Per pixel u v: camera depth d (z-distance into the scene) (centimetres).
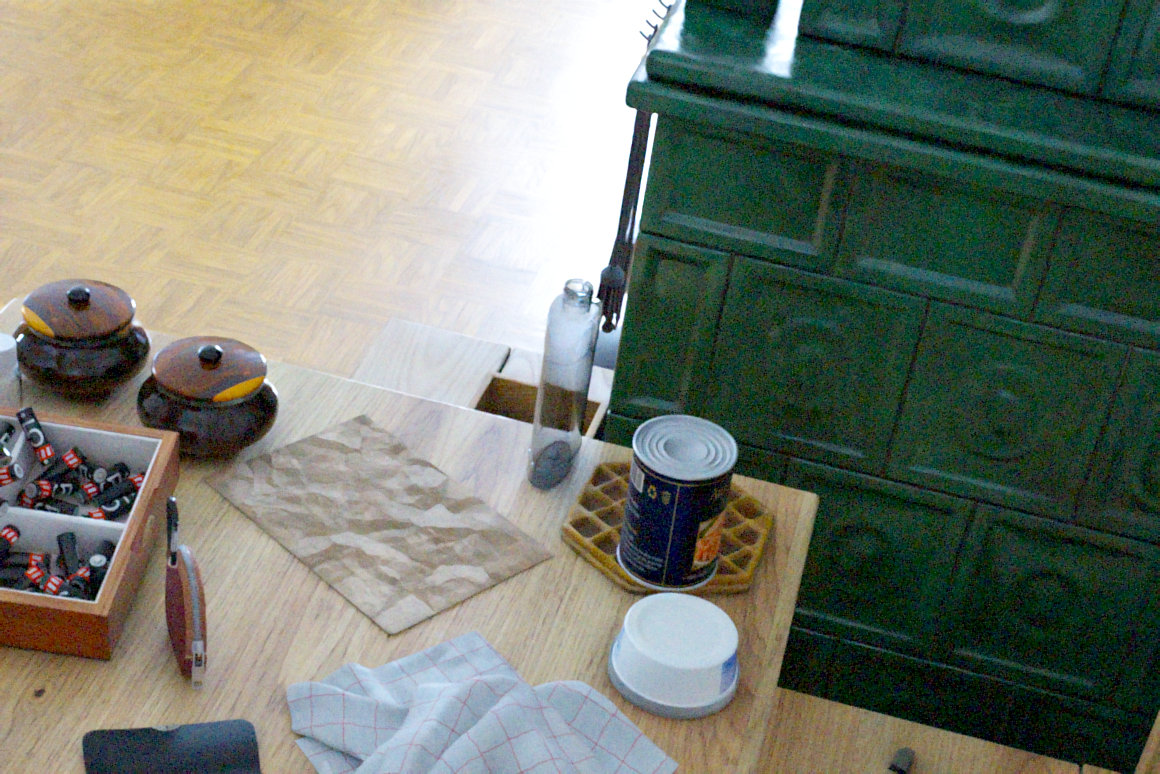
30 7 426.4
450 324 336.0
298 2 449.8
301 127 393.9
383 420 173.8
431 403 177.2
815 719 192.4
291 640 146.9
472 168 388.8
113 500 152.7
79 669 141.0
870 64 182.7
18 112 382.3
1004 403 190.6
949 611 205.1
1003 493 196.0
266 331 325.9
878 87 178.1
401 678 144.8
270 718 139.4
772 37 185.1
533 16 462.4
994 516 197.7
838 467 199.4
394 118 403.6
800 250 187.4
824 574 206.5
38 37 413.5
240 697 140.9
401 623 150.1
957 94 179.3
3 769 131.7
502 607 153.7
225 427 162.1
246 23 435.2
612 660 148.1
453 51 437.8
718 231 188.4
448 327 335.1
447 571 156.4
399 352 240.0
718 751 143.0
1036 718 210.5
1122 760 210.8
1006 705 209.8
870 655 210.5
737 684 148.3
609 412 202.3
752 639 154.6
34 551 148.6
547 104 420.2
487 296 346.0
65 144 373.4
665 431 154.5
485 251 360.1
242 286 337.3
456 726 136.2
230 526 157.7
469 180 384.0
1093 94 182.7
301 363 318.9
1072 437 191.5
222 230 353.2
